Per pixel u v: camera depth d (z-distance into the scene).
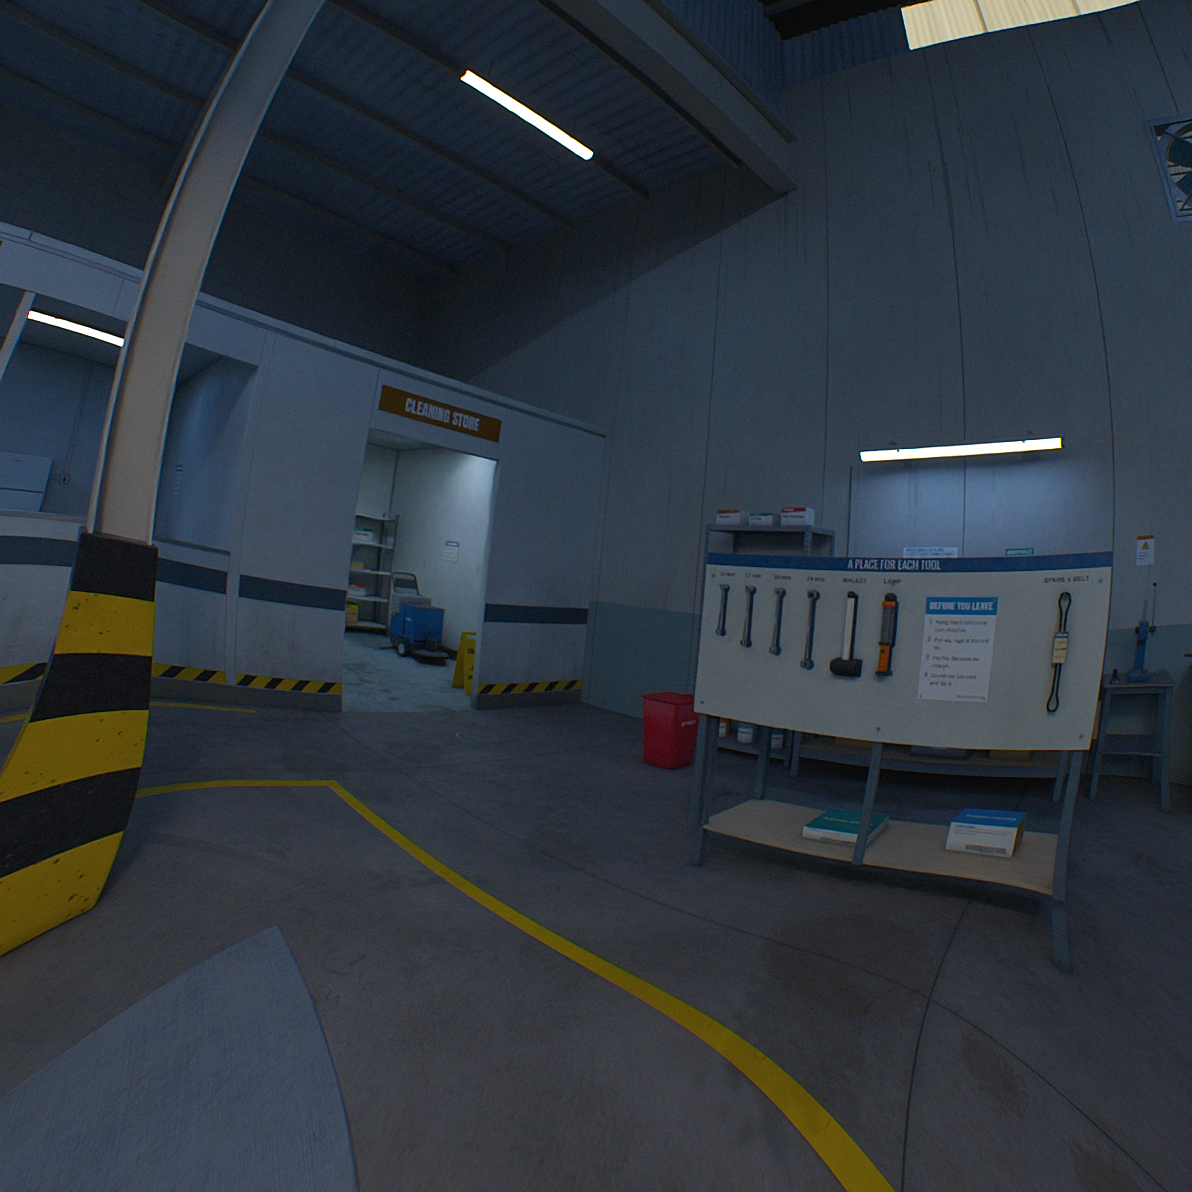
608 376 7.003
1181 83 3.803
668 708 4.197
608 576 6.322
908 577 2.264
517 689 5.554
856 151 5.766
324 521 4.363
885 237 5.383
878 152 5.613
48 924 1.424
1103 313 4.064
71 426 5.493
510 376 8.066
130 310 3.254
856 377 5.256
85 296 2.994
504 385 8.098
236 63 2.072
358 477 4.631
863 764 3.745
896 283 5.224
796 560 2.563
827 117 6.066
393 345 9.448
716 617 2.715
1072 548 3.857
